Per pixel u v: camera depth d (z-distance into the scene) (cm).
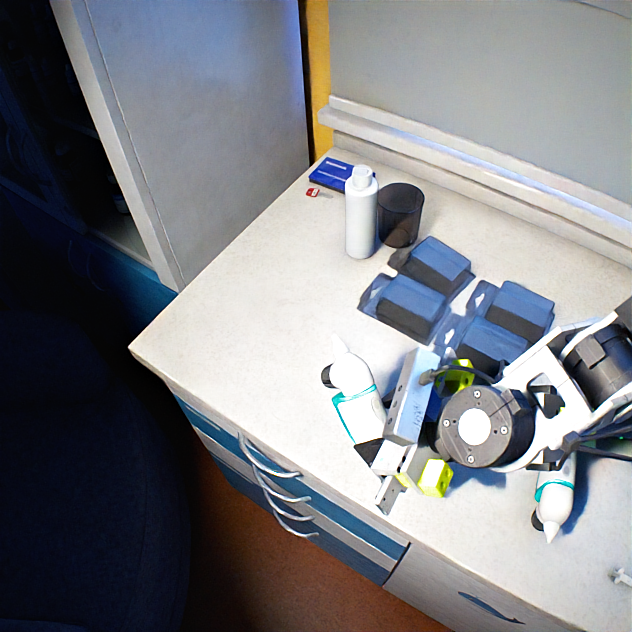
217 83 74.3
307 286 81.9
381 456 48.3
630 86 59.9
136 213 77.2
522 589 53.3
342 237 87.9
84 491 104.8
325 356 74.0
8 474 106.9
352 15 78.2
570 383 36.4
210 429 94.9
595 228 77.3
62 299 161.8
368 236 80.0
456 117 81.4
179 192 78.7
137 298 109.2
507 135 78.0
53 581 93.1
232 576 132.7
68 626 84.2
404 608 125.4
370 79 85.9
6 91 74.7
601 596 51.6
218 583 131.6
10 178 108.7
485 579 54.8
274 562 134.7
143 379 171.9
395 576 97.5
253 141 88.8
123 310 124.2
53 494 104.1
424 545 58.4
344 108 93.2
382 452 48.7
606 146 68.5
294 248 86.9
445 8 68.4
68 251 110.4
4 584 92.3
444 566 69.5
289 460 65.7
